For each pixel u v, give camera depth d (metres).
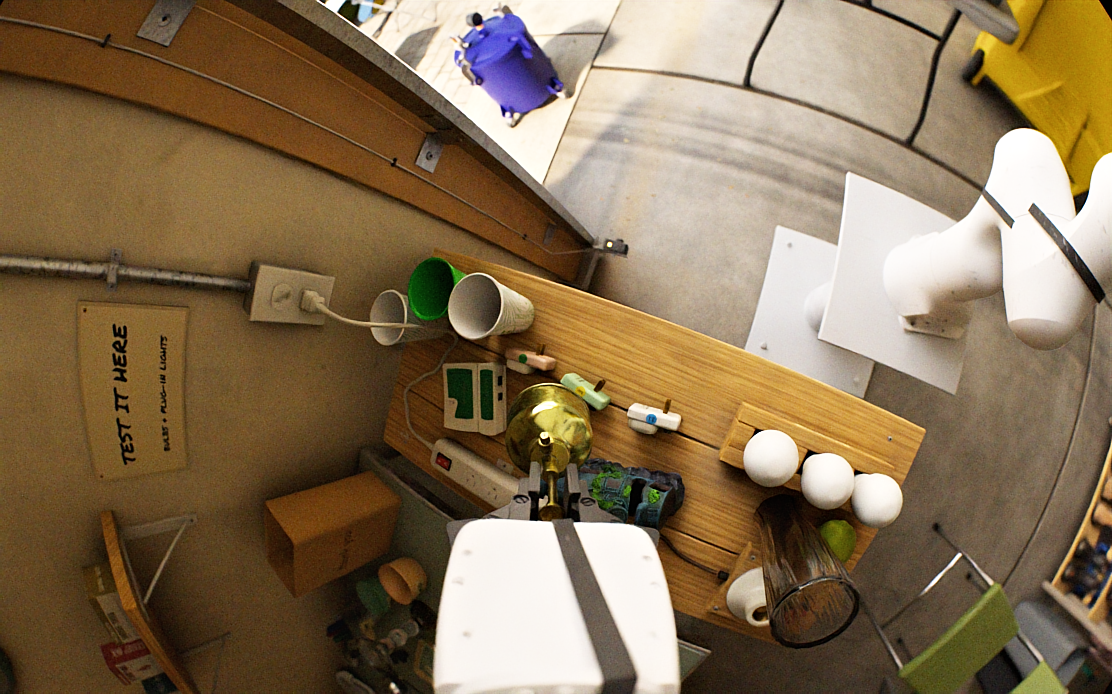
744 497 0.387
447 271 0.484
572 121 1.259
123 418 0.216
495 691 0.072
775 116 0.952
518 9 1.373
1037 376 0.495
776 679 0.886
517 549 0.146
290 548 0.477
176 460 0.293
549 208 0.788
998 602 0.268
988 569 0.518
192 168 0.228
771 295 0.988
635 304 1.175
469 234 0.715
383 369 0.639
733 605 0.353
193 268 0.275
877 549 0.798
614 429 0.456
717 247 1.065
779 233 0.970
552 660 0.088
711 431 0.407
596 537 0.159
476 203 0.666
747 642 0.964
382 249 0.536
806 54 0.862
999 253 0.196
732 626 0.378
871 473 0.296
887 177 0.795
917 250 0.358
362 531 0.509
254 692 0.416
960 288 0.269
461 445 0.552
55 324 0.121
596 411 0.466
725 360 0.402
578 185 1.252
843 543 0.286
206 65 0.171
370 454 0.628
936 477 0.720
